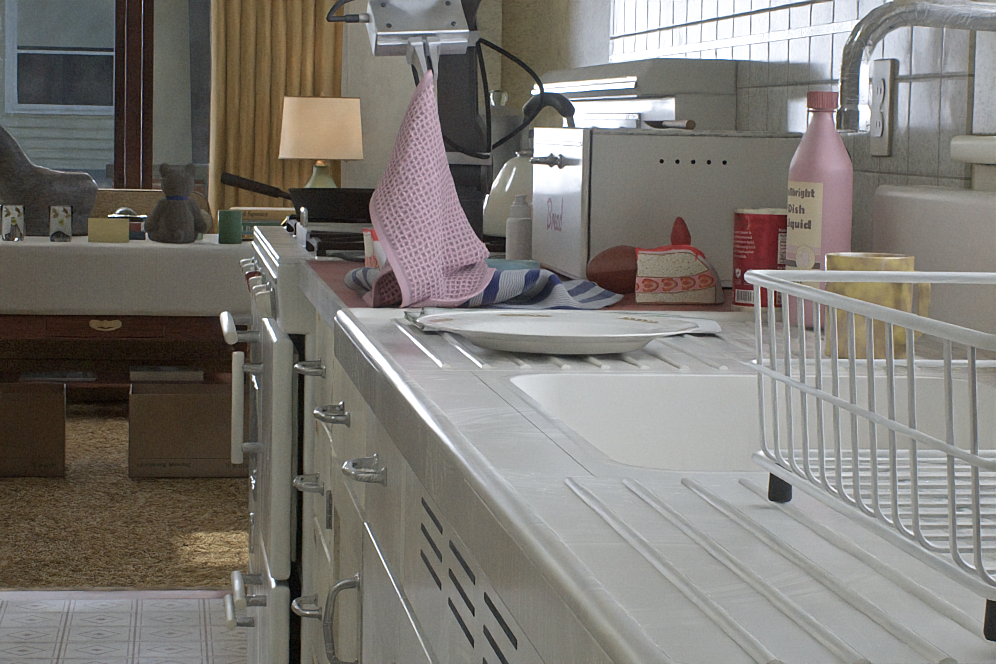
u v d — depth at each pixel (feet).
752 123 11.091
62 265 22.626
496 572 4.085
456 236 8.397
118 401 30.471
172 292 22.780
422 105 8.279
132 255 22.712
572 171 9.789
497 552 4.075
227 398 23.985
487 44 9.950
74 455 25.507
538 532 3.744
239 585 11.930
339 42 33.118
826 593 3.461
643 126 12.136
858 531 4.006
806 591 3.473
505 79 17.923
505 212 11.742
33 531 20.764
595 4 15.406
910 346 3.332
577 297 8.727
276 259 11.255
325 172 32.136
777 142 9.661
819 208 7.968
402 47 8.430
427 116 8.266
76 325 28.118
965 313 7.432
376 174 33.675
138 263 22.723
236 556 19.947
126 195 31.847
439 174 8.254
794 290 3.914
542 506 4.200
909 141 8.723
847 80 5.551
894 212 8.173
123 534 20.733
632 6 14.024
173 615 17.336
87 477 23.975
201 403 23.952
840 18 9.642
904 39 8.794
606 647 3.047
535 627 3.645
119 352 30.015
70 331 28.115
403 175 8.214
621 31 14.362
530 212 11.676
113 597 17.940
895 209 8.162
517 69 17.929
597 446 6.475
